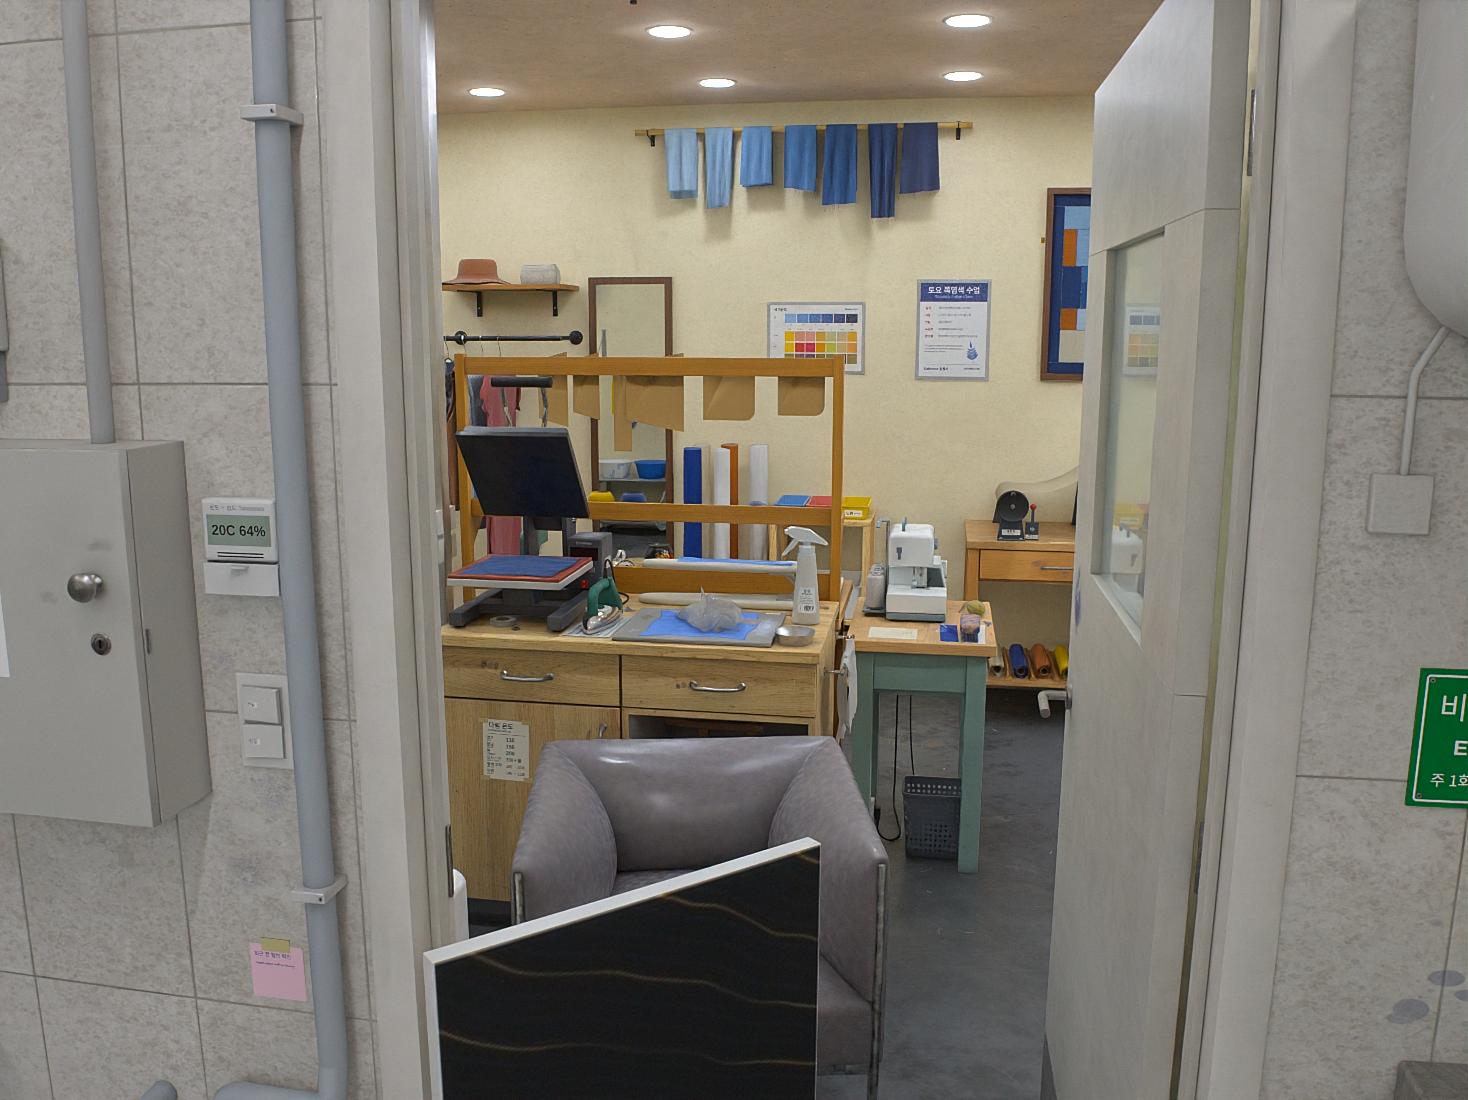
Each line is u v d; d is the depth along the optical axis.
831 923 2.283
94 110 1.360
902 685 3.680
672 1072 1.689
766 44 4.266
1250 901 1.283
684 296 5.611
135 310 1.395
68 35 1.292
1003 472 5.502
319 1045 1.478
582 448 5.826
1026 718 5.233
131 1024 1.583
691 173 5.393
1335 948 1.284
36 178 1.388
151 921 1.545
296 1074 1.549
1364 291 1.164
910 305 5.442
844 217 5.423
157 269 1.381
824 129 5.275
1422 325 1.160
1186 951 1.941
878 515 5.637
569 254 5.669
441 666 1.541
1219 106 1.276
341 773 1.455
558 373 3.677
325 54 1.295
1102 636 1.932
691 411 5.702
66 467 1.312
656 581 3.750
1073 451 5.432
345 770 1.454
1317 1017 1.301
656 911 1.630
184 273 1.376
